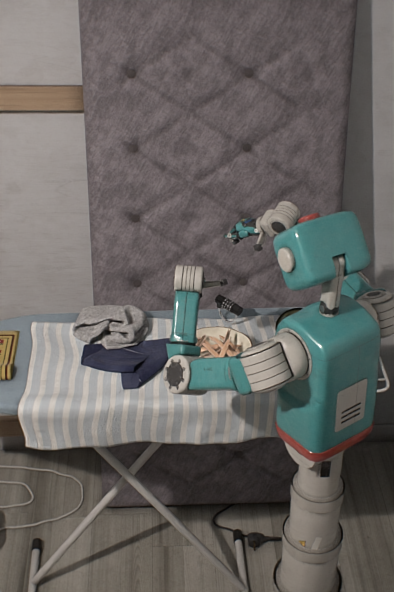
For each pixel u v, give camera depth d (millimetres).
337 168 2667
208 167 2645
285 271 1823
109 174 2636
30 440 2266
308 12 2481
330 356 1825
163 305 2817
